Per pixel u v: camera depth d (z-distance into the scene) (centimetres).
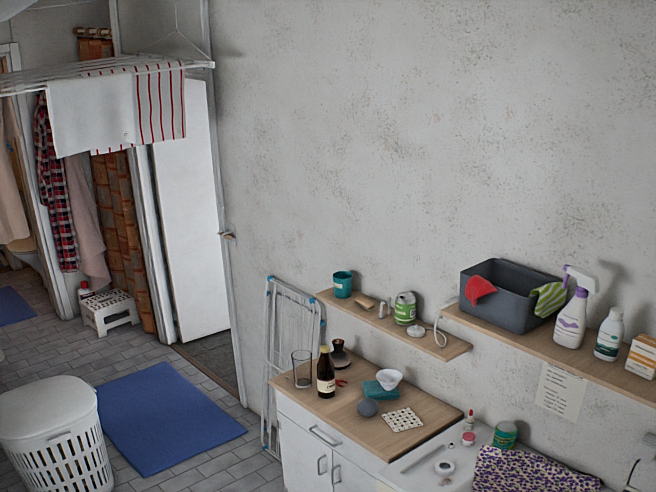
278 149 244.6
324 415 215.7
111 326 413.0
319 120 221.4
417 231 204.4
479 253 188.4
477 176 179.5
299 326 267.6
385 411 217.4
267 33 226.3
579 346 158.0
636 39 132.4
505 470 188.0
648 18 128.5
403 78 187.1
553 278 171.6
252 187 266.7
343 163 219.7
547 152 160.1
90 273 410.3
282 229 260.5
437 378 220.7
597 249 158.5
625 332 159.6
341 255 237.5
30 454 260.4
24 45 349.1
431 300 210.1
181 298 389.9
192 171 362.1
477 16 160.9
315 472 239.3
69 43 366.6
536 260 173.9
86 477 264.7
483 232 184.7
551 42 148.3
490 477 185.4
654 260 147.4
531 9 148.8
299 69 220.1
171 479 290.4
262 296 290.6
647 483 167.3
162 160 348.7
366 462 209.4
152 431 322.5
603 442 175.3
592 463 180.6
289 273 267.6
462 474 187.4
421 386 228.6
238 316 314.9
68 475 257.6
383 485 189.2
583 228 159.6
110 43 320.8
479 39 163.1
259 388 325.5
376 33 188.6
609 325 149.1
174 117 240.2
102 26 376.0
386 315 220.3
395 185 204.8
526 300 159.4
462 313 176.6
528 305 160.2
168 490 283.3
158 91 232.2
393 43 185.2
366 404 211.5
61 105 199.1
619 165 146.5
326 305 255.5
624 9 131.7
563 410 183.0
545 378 184.5
